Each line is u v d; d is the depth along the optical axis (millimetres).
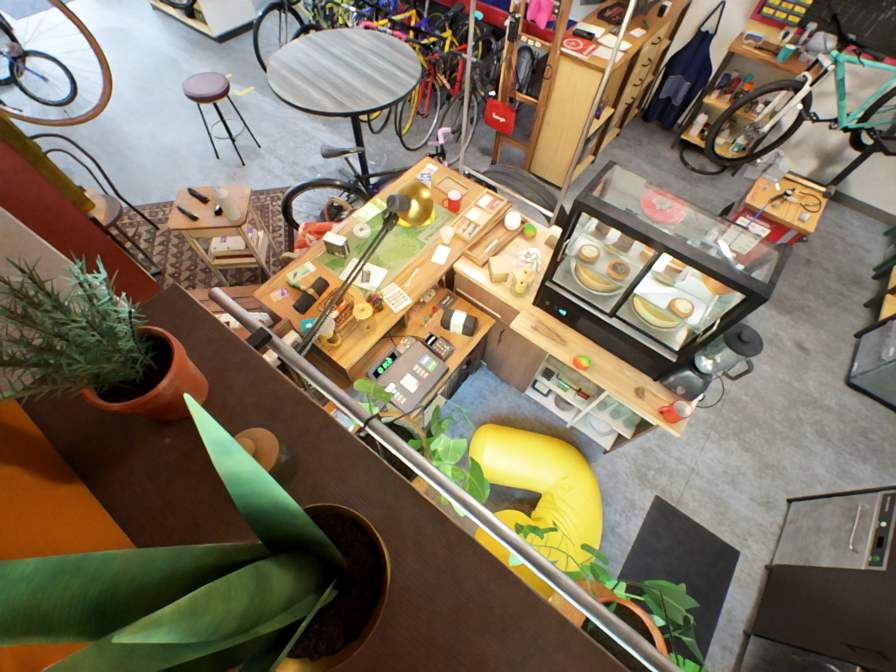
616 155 3974
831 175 3627
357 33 2872
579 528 2015
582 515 2046
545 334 1839
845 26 2951
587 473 2175
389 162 3813
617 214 1301
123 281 548
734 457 2553
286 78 2570
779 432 2643
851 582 1737
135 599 155
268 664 199
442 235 2038
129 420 476
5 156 387
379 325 1850
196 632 129
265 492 181
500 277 1960
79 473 445
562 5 2531
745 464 2533
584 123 3078
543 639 386
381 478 453
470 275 2013
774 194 2646
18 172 401
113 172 3625
